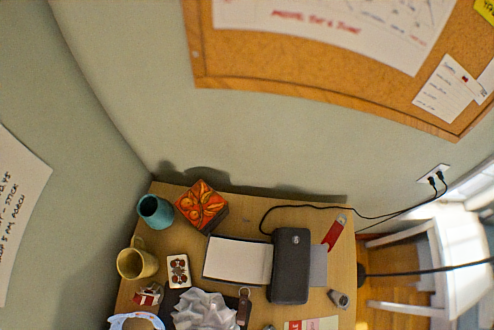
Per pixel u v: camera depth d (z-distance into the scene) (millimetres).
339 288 342
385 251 900
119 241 406
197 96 278
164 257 398
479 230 399
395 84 172
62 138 218
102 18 149
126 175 443
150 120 343
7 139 108
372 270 967
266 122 310
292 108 272
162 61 222
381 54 146
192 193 409
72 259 231
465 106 133
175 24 171
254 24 158
